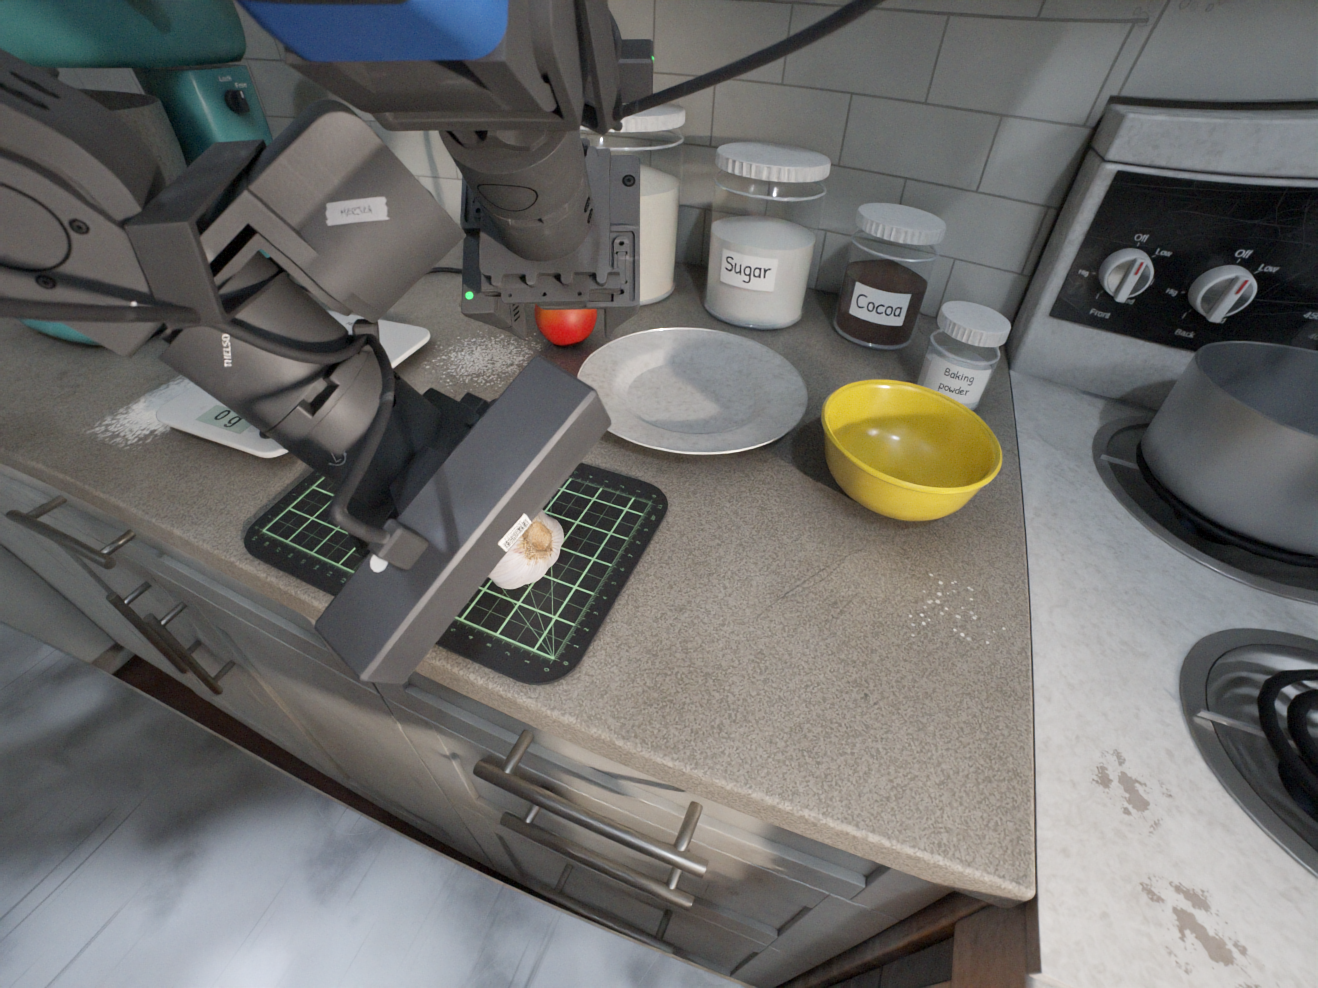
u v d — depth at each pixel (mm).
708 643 350
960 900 329
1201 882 258
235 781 276
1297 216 437
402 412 248
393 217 199
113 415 504
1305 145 415
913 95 543
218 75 624
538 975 226
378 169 192
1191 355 525
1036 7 468
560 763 441
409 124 208
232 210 174
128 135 181
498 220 278
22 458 457
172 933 229
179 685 1277
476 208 341
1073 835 273
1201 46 449
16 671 315
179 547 418
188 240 155
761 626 360
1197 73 458
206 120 632
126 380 548
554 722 320
